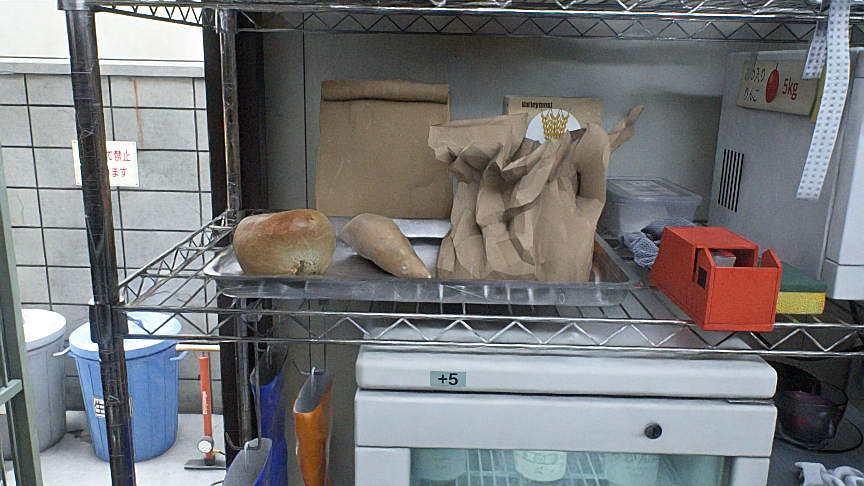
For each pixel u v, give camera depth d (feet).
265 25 3.823
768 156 2.881
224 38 3.602
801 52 2.641
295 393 4.347
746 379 2.307
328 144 3.348
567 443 2.350
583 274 2.473
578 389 2.325
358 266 2.805
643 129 3.928
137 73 10.770
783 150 2.757
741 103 3.112
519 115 2.646
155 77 10.812
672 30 3.799
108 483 10.143
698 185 4.000
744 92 3.101
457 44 3.832
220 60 3.717
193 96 10.886
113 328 2.337
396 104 3.375
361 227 2.810
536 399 2.333
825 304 4.159
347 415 4.378
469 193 2.549
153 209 11.314
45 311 11.334
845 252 2.350
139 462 10.688
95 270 2.296
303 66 3.875
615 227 3.537
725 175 3.301
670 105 3.895
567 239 2.495
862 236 2.337
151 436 10.681
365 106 3.376
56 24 12.385
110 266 2.311
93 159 2.211
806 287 2.354
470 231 2.580
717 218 3.386
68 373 12.028
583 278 2.474
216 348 10.142
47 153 11.120
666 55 3.831
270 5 2.078
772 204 2.836
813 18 2.065
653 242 3.105
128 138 11.045
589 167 2.537
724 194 3.311
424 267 2.583
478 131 2.667
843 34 2.055
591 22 3.795
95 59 2.163
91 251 2.284
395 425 2.343
